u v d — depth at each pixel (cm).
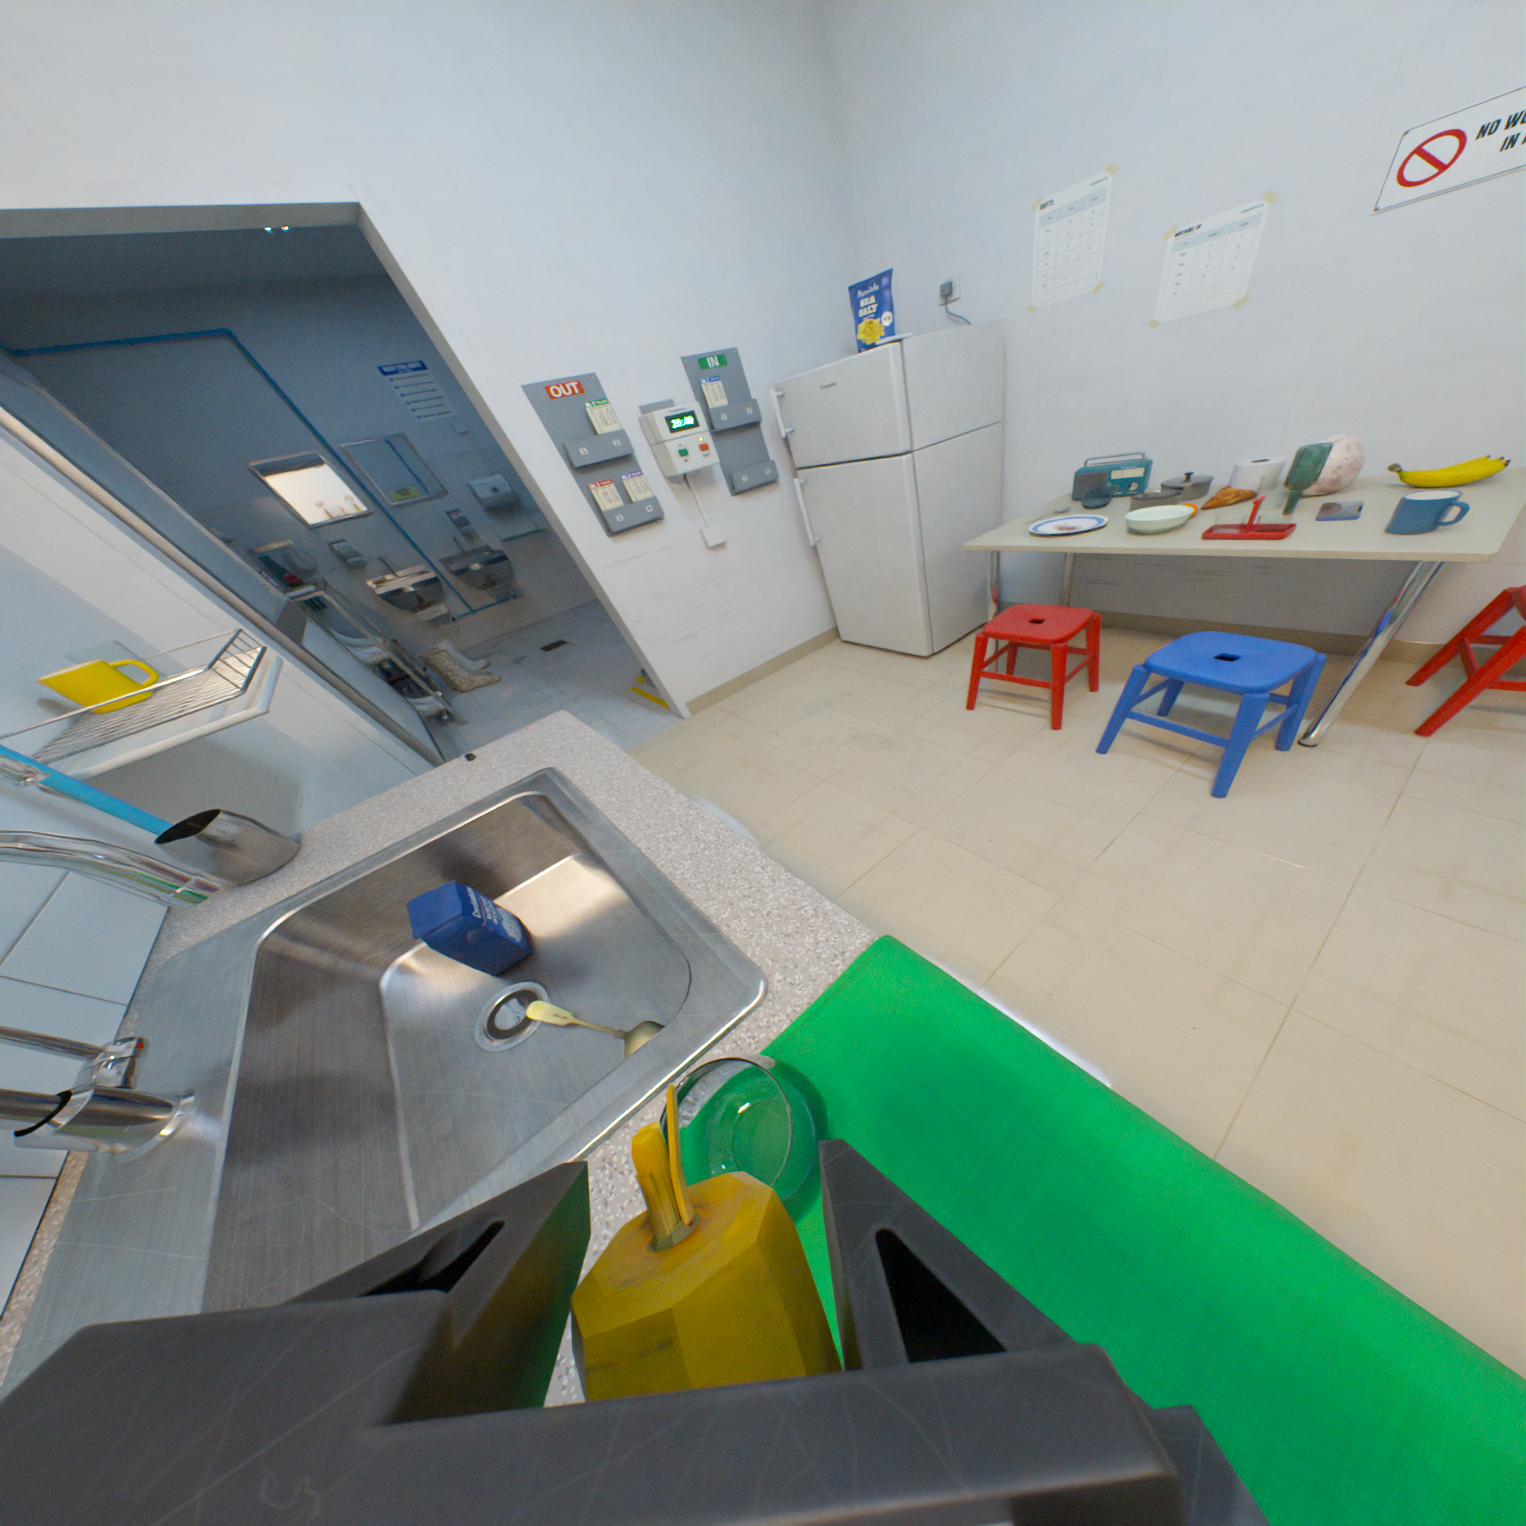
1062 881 123.6
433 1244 6.2
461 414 371.0
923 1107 30.2
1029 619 166.7
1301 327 131.4
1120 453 177.2
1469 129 100.3
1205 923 107.8
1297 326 131.7
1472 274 110.5
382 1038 58.3
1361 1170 73.5
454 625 426.6
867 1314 5.9
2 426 109.4
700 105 144.9
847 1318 6.4
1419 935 97.2
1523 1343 59.4
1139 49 119.7
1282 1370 20.2
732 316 174.5
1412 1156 73.6
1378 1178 72.6
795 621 254.5
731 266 167.6
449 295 130.5
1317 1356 20.2
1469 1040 82.9
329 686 157.2
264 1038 47.2
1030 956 109.9
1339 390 134.2
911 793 161.7
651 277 155.4
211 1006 49.4
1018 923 116.9
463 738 276.5
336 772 157.0
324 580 287.2
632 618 199.6
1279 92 111.4
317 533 351.5
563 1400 23.7
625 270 150.7
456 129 119.4
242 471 318.6
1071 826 137.0
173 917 63.9
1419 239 111.9
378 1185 43.7
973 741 177.2
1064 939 111.5
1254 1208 23.9
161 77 95.0
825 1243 26.2
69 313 260.1
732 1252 6.7
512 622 453.4
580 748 78.4
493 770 78.6
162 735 76.5
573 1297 6.9
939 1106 30.0
